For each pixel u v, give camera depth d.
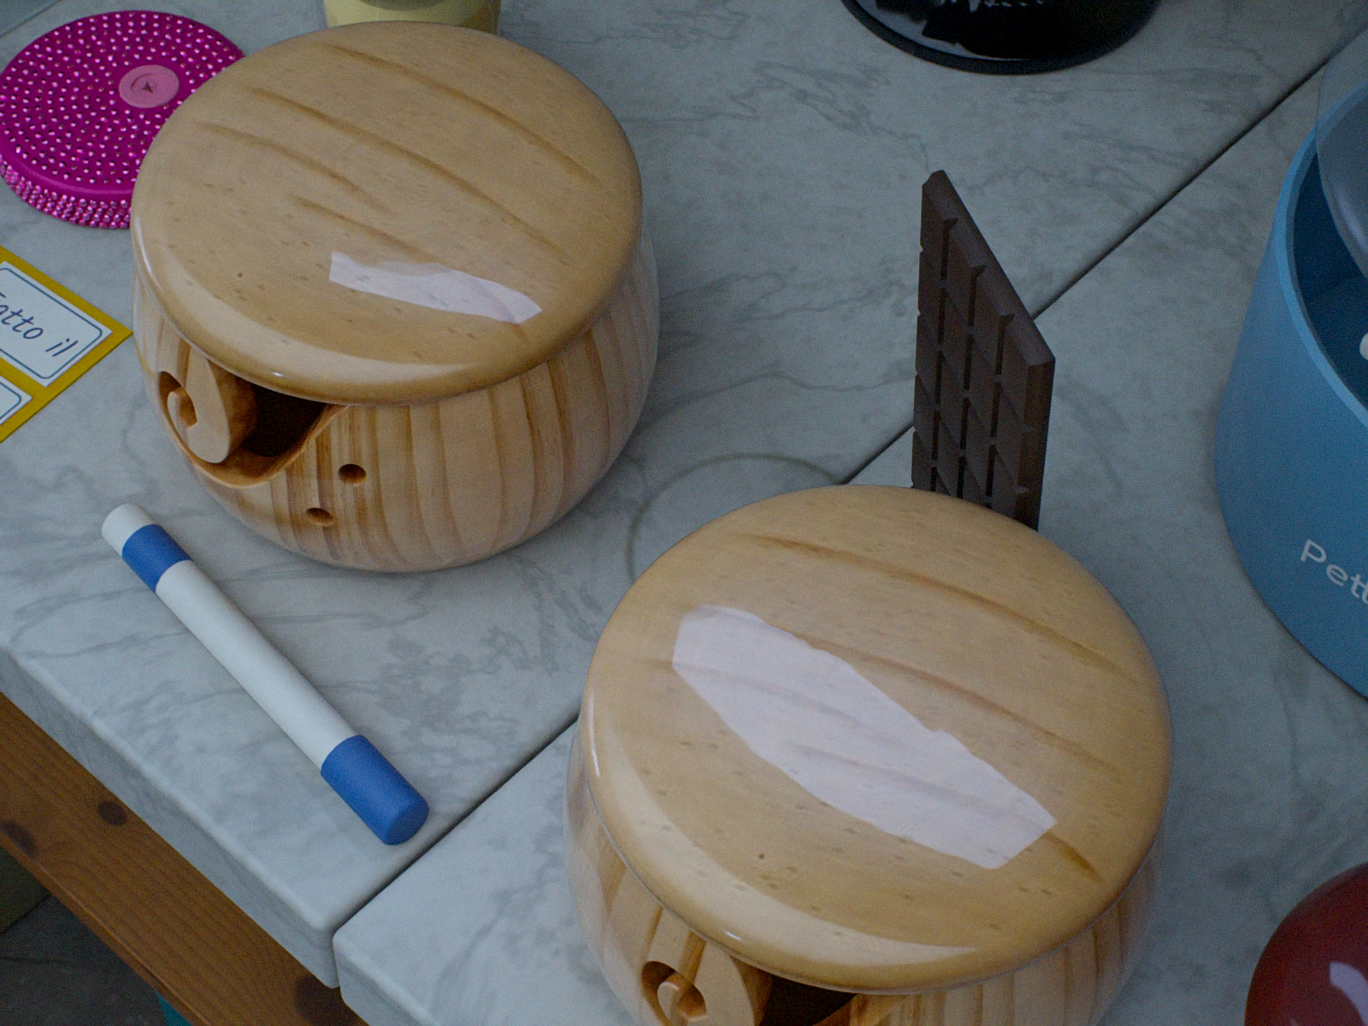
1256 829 0.769
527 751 0.783
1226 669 0.802
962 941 0.631
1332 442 0.742
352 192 0.766
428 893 0.752
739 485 0.842
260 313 0.743
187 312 0.749
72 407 0.857
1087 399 0.865
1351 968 0.644
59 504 0.833
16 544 0.824
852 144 0.933
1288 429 0.763
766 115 0.941
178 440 0.793
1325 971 0.645
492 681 0.796
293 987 1.249
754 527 0.701
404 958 0.740
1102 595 0.692
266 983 1.250
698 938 0.647
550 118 0.788
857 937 0.630
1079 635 0.680
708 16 0.971
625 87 0.949
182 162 0.777
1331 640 0.786
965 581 0.688
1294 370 0.751
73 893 1.277
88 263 0.894
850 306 0.888
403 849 0.761
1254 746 0.786
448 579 0.818
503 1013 0.730
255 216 0.761
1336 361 0.863
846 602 0.683
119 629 0.805
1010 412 0.692
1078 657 0.675
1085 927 0.642
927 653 0.673
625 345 0.782
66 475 0.840
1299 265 0.847
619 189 0.776
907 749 0.656
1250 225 0.913
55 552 0.822
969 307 0.698
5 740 1.329
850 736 0.658
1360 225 0.862
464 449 0.757
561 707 0.791
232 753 0.779
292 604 0.812
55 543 0.824
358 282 0.747
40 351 0.868
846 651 0.673
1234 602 0.817
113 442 0.848
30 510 0.832
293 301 0.744
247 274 0.750
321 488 0.765
